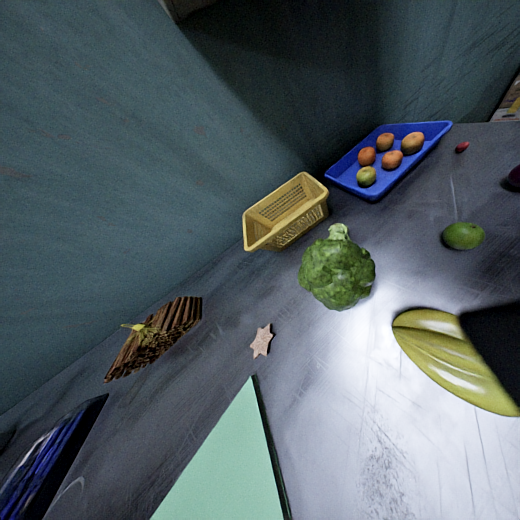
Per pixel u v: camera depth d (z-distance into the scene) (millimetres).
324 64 380
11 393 416
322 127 464
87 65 228
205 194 385
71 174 269
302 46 339
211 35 267
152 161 306
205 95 296
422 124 407
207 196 390
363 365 192
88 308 394
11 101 218
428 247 246
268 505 158
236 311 321
